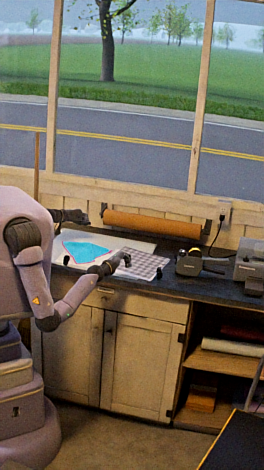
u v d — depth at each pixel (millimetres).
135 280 2165
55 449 2229
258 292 2101
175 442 2420
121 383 2417
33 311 1740
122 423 2531
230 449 1593
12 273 1779
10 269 1769
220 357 2359
